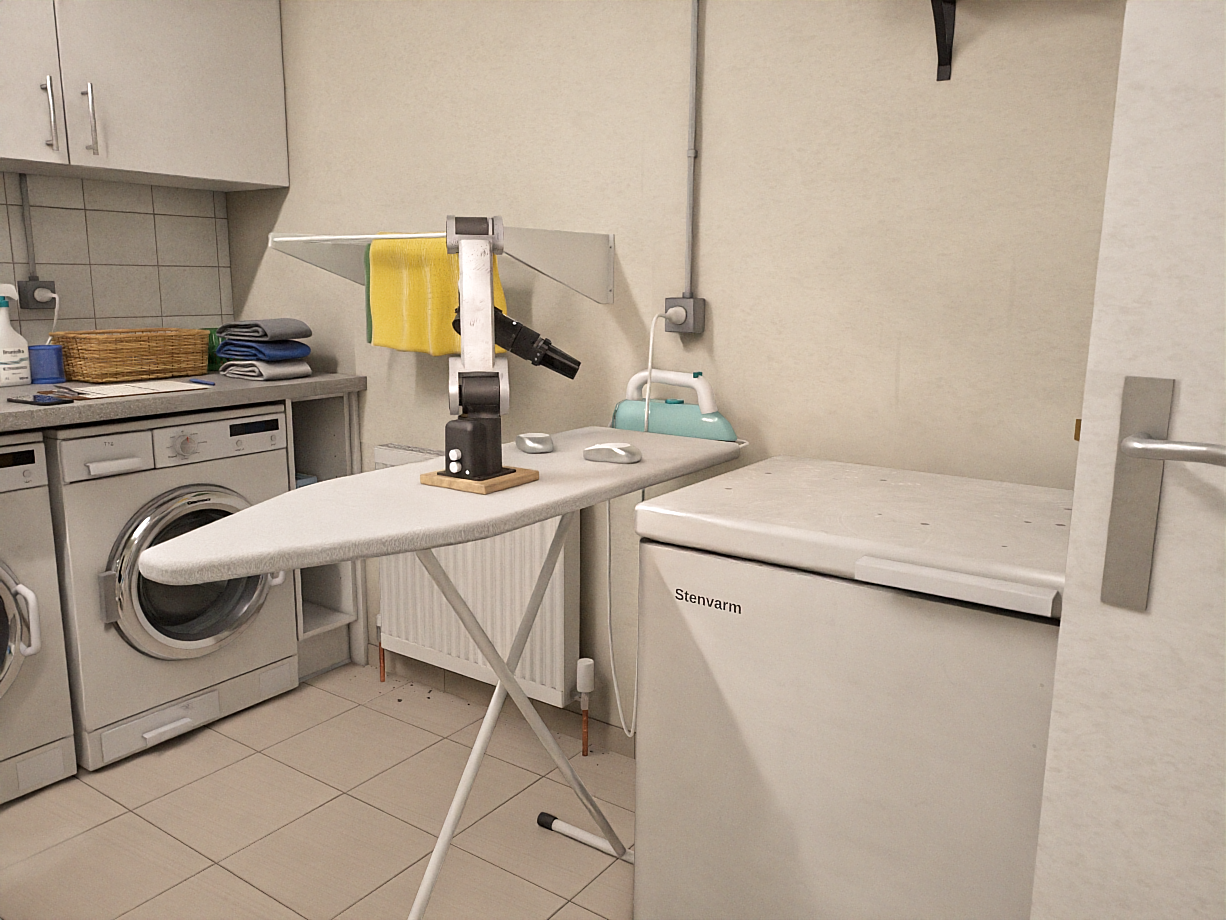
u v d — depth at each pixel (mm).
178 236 2904
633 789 2238
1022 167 1670
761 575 1372
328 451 2846
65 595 2207
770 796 1419
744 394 2053
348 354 2789
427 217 2522
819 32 1843
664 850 1553
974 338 1760
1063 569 1156
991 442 1769
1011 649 1182
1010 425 1746
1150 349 882
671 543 1479
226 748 2417
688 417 1971
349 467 2816
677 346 2133
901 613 1258
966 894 1264
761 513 1419
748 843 1455
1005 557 1204
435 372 2591
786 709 1381
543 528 2320
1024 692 1180
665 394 2170
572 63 2184
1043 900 1020
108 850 1987
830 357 1927
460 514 1280
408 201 2554
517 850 1997
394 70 2512
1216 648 879
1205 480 867
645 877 1586
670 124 2060
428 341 2104
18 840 2020
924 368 1821
